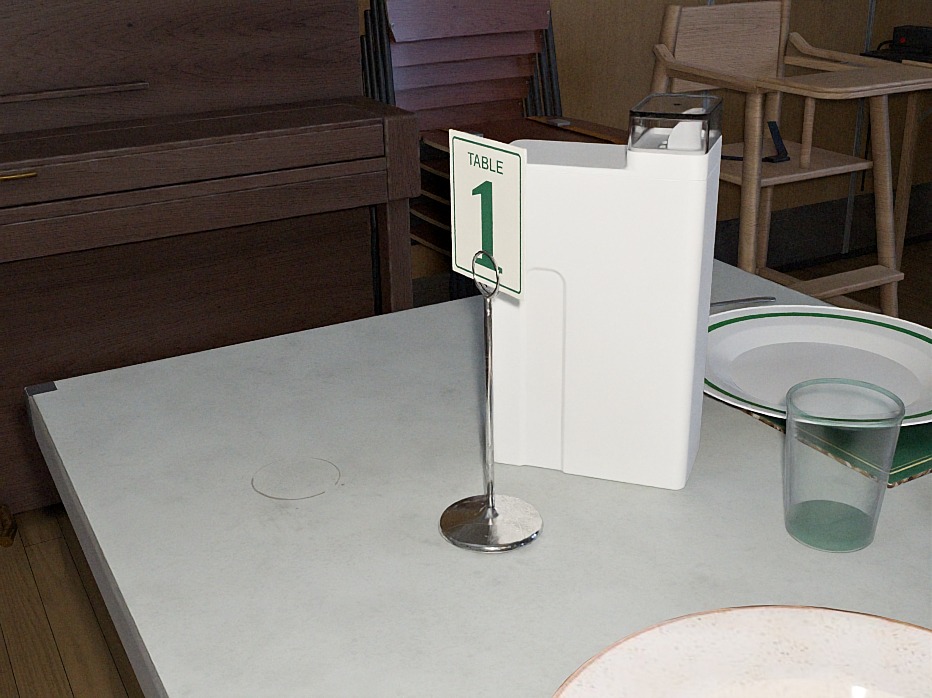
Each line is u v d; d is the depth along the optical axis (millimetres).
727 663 544
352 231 2278
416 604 666
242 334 2234
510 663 613
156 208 1813
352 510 770
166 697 592
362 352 1037
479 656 619
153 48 1969
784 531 734
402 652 624
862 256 3690
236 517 764
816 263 3589
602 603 663
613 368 767
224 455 850
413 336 1073
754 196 2339
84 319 2068
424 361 1015
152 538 740
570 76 2895
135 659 655
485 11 2417
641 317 746
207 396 952
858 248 3650
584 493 786
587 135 2304
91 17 1901
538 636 635
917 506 760
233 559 715
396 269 2104
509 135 2322
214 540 737
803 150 2450
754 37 2633
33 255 1742
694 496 779
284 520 759
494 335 790
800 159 2464
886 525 738
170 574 700
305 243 2236
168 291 2129
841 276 2520
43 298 2018
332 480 810
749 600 663
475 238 680
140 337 2132
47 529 2169
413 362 1013
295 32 2084
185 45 1994
